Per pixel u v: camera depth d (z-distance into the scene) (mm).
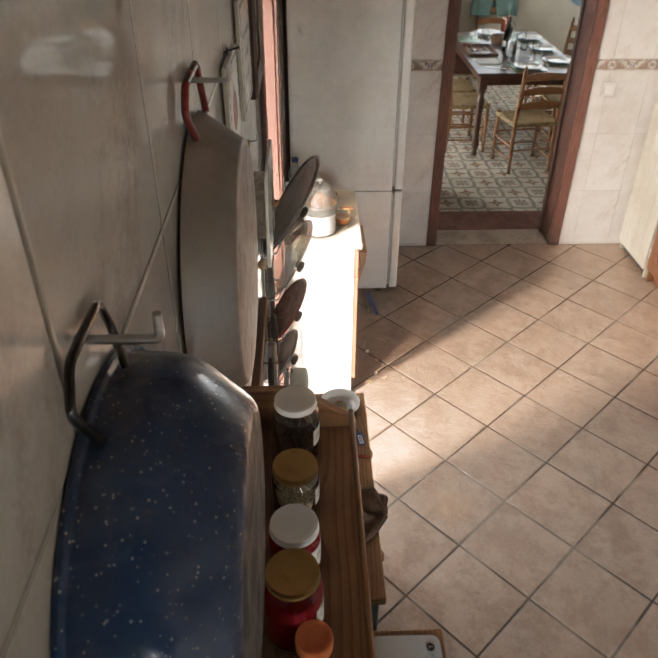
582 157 4593
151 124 541
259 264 1515
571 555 2769
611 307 4269
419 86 4302
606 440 3309
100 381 388
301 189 1778
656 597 2617
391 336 4008
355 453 1086
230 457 386
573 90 4438
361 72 3629
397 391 3602
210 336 671
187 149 667
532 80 5558
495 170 6082
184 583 340
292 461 1010
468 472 3136
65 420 344
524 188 5762
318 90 3675
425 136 4482
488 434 3340
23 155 297
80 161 371
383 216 4097
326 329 3355
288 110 3770
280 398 1080
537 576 2689
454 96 6419
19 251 292
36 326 309
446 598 2608
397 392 3595
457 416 3445
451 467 3161
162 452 361
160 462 357
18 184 292
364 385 3641
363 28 3508
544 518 2922
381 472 3134
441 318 4163
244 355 730
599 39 4163
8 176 282
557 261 4743
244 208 743
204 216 650
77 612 323
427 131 4463
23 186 297
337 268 3167
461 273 4605
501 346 3934
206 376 432
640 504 2986
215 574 351
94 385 386
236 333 688
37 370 309
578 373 3731
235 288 669
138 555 332
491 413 3464
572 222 4860
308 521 920
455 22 4085
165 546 339
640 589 2643
